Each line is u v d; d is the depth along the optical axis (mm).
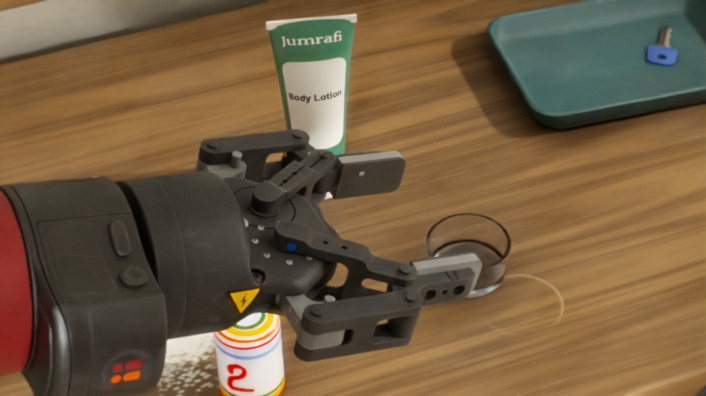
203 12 1286
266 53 1221
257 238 734
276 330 925
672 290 1020
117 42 1236
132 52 1225
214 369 976
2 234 653
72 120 1163
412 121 1155
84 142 1144
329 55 1025
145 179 713
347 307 708
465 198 1091
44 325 647
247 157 789
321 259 733
